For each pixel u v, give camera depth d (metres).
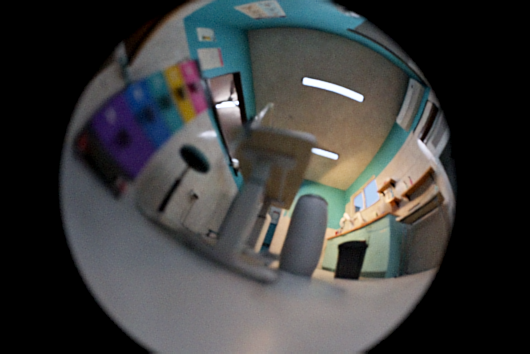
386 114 0.986
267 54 1.151
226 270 0.416
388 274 0.425
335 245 2.046
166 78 0.282
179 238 0.533
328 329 0.069
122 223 0.172
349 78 0.959
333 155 2.470
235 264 0.446
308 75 1.297
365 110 1.261
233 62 1.029
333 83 1.212
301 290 0.382
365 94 1.012
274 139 0.694
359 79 0.854
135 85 0.157
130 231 0.182
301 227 1.123
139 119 0.275
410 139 0.601
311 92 1.566
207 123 1.205
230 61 0.972
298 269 0.887
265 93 1.921
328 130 2.080
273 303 0.215
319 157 2.803
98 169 0.203
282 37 0.758
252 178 0.702
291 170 0.876
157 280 0.109
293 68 1.279
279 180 1.045
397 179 1.033
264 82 1.707
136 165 0.340
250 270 0.428
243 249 0.713
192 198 1.263
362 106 1.240
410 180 0.647
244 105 1.816
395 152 1.079
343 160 2.502
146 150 0.375
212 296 0.165
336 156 2.447
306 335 0.066
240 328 0.084
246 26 0.530
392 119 0.947
